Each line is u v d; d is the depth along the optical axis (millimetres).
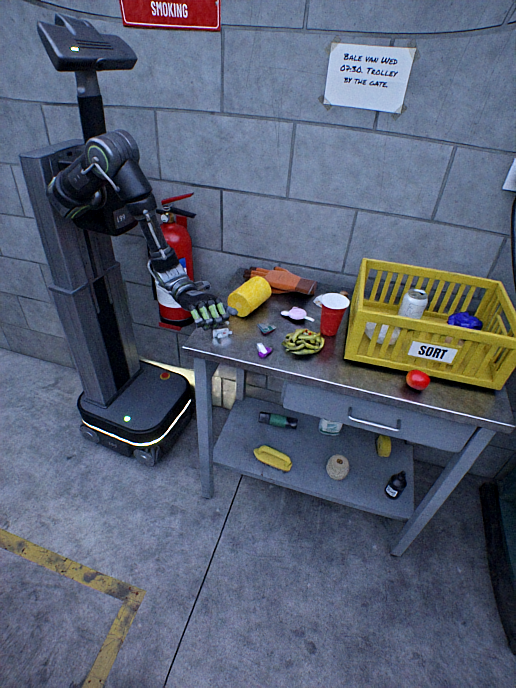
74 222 1152
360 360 1007
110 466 1698
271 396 1825
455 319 1068
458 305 1275
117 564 1381
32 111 1278
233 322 1139
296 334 1016
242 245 1372
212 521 1531
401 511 1403
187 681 1123
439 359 942
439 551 1470
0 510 1499
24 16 1116
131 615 1250
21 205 1551
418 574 1400
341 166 1119
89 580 1327
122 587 1319
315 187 1177
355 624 1264
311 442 1623
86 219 1114
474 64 884
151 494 1606
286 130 1101
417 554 1461
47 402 1961
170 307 1432
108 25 1053
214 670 1146
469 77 899
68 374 2126
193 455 1762
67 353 2092
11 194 1530
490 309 1105
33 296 1882
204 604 1296
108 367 1583
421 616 1287
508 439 1563
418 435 1025
